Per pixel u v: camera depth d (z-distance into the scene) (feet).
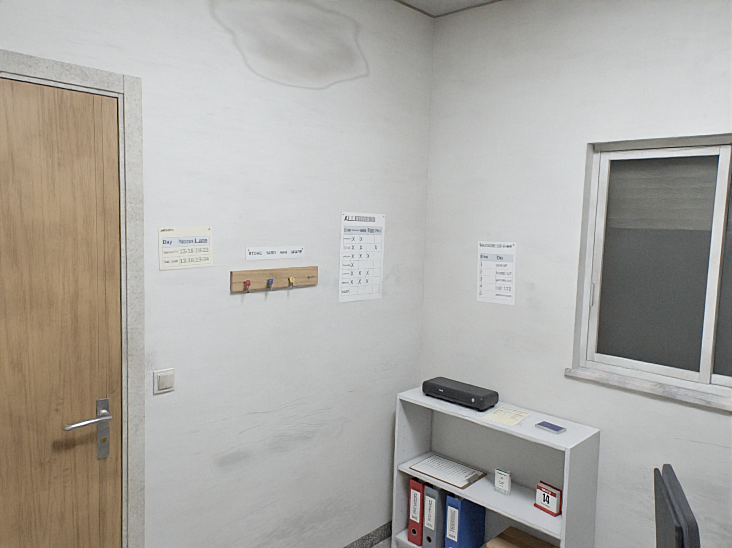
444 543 9.417
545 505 8.298
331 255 8.611
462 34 9.494
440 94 9.849
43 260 5.786
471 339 9.673
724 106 7.048
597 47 8.028
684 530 5.421
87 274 6.098
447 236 9.898
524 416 8.638
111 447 6.457
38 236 5.735
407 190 9.758
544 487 8.302
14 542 5.849
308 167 8.137
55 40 5.697
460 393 8.958
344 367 9.030
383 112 9.156
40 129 5.668
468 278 9.650
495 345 9.364
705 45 7.155
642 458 7.903
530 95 8.731
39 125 5.659
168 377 6.801
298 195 8.051
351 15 8.477
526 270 8.919
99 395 6.306
